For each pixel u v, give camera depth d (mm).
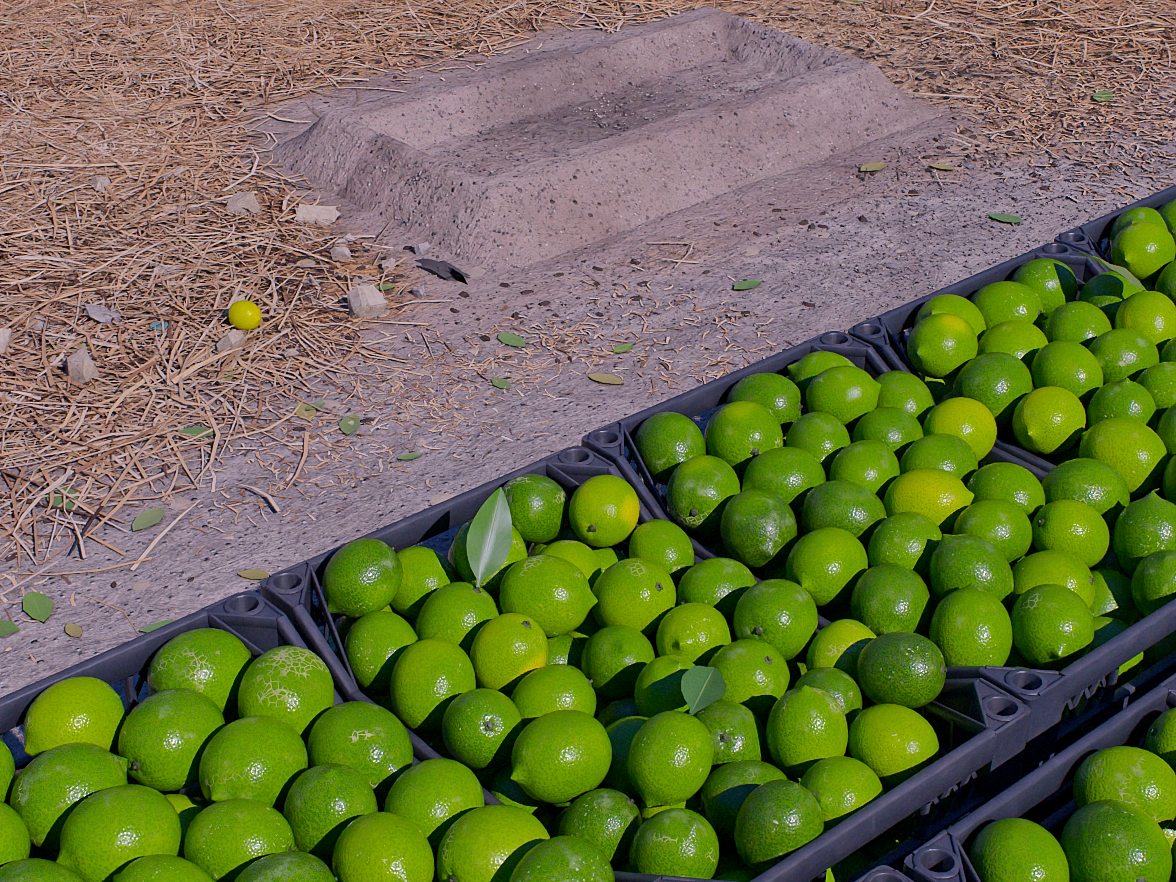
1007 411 2012
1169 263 2263
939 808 1525
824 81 4186
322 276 3534
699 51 4473
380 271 3566
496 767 1578
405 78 4418
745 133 4011
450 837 1400
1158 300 2122
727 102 4066
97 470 2945
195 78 4365
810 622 1650
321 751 1500
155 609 2651
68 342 3272
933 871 1419
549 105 4194
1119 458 1905
